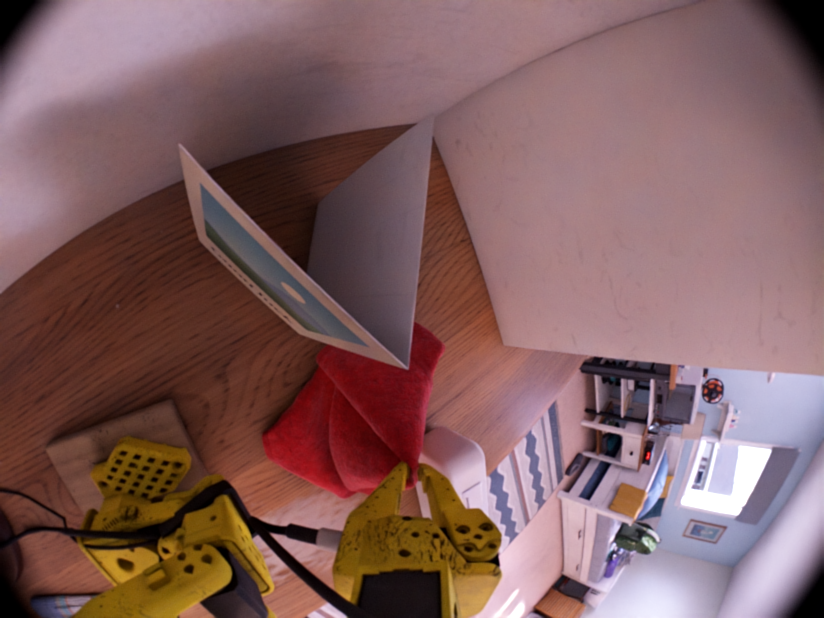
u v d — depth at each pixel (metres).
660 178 0.160
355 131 0.257
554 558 2.451
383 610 0.060
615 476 2.046
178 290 0.183
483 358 0.358
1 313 0.082
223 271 0.202
